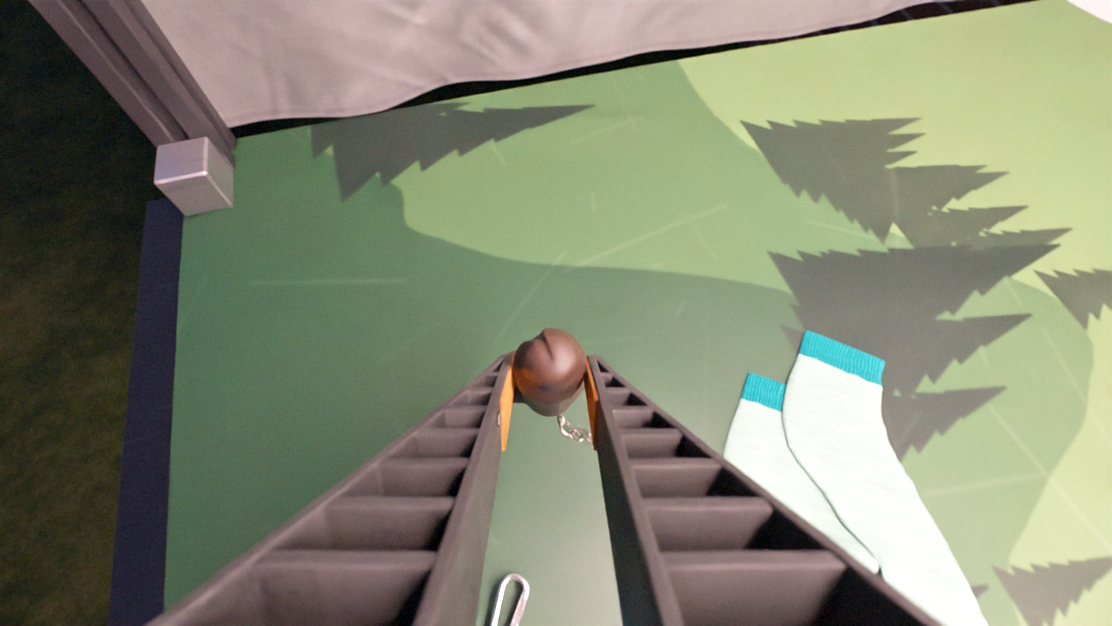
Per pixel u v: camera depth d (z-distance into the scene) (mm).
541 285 342
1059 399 311
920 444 296
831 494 277
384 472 91
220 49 357
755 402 303
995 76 465
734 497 88
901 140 419
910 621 56
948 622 250
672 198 382
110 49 297
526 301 336
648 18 438
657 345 323
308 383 305
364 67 386
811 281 349
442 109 424
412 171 390
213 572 255
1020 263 361
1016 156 414
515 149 403
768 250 361
